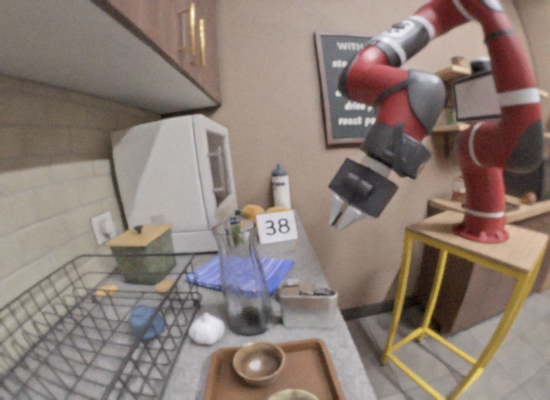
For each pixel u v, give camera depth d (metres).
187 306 0.421
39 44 0.194
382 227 1.193
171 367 0.242
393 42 0.356
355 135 1.047
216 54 0.911
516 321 0.875
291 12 0.906
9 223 0.254
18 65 0.210
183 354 0.291
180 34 0.466
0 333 0.164
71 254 0.417
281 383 0.234
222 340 0.326
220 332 0.316
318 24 0.927
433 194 1.163
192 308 0.383
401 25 0.357
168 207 0.631
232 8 0.887
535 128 0.289
